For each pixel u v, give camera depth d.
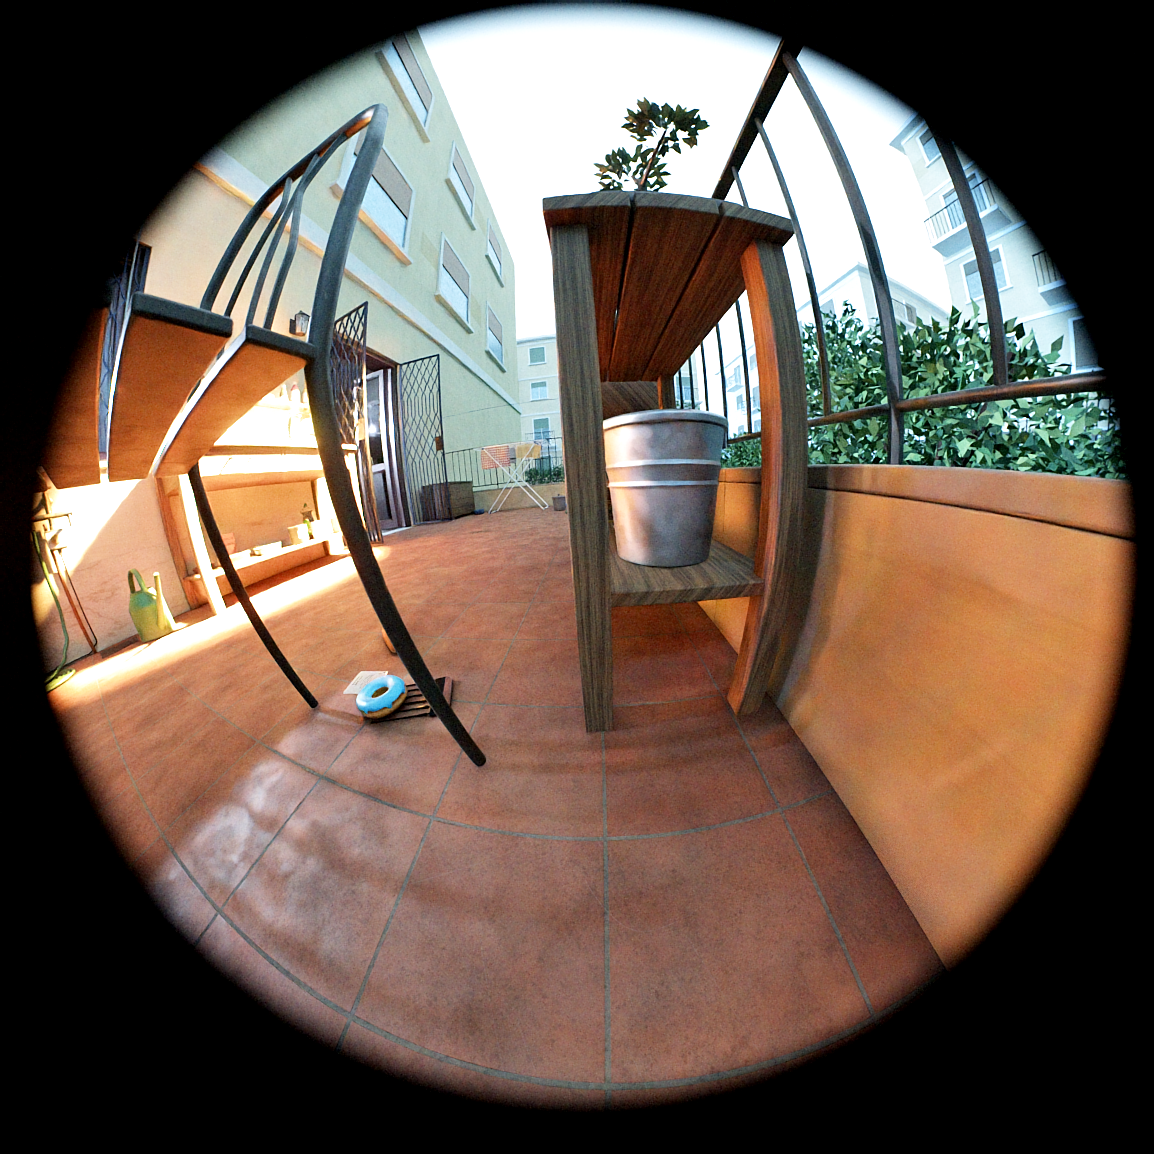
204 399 0.070
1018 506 0.051
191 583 0.664
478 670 0.481
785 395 0.209
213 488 0.763
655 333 0.406
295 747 0.242
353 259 1.341
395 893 0.118
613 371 0.598
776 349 0.195
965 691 0.079
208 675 0.314
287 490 1.388
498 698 0.409
